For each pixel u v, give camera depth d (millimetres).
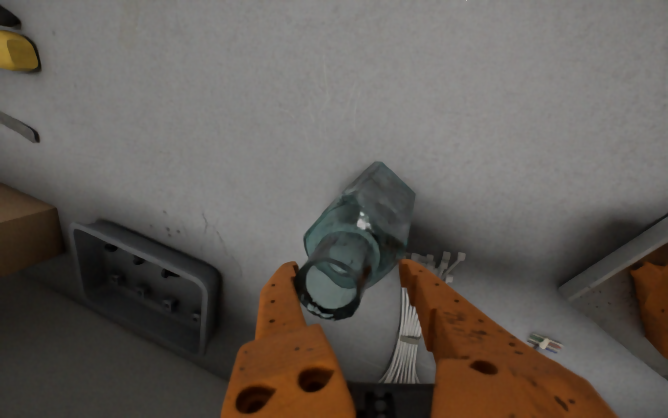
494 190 179
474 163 177
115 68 234
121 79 236
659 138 147
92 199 301
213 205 253
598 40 141
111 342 354
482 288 204
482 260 197
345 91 186
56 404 285
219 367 337
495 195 180
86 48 236
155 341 360
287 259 249
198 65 211
